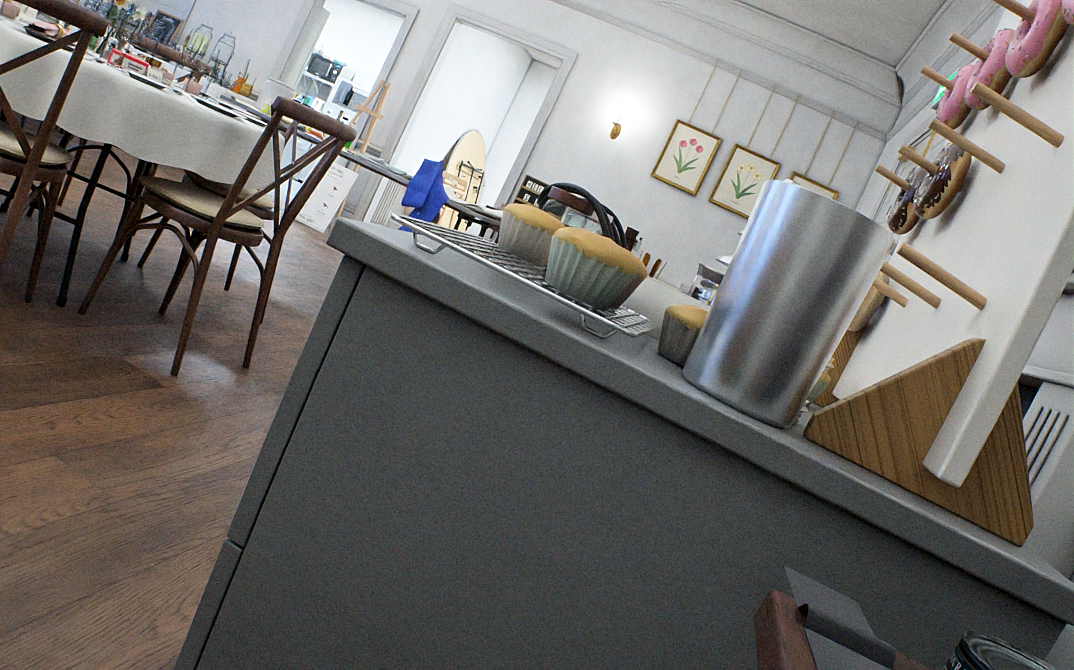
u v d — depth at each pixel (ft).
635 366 1.636
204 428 6.744
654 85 21.353
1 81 6.219
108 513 4.842
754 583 1.607
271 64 24.294
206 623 1.953
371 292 1.810
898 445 1.714
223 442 6.666
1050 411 3.935
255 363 9.000
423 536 1.790
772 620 1.160
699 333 1.820
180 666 1.979
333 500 1.845
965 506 1.676
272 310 11.563
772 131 20.591
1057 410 3.870
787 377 1.666
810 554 1.577
